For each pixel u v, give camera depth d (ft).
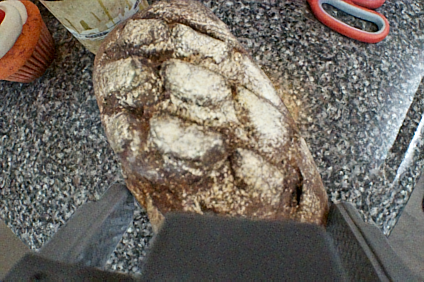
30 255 0.230
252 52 0.809
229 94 0.461
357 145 0.750
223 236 0.167
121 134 0.450
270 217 0.442
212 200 0.441
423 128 0.737
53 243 0.315
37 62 0.775
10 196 0.798
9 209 0.792
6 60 0.685
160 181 0.454
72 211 0.777
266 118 0.466
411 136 0.737
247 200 0.438
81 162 0.797
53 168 0.801
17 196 0.797
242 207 0.439
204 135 0.428
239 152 0.433
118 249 0.753
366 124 0.757
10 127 0.833
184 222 0.179
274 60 0.801
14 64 0.696
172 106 0.471
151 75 0.472
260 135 0.462
